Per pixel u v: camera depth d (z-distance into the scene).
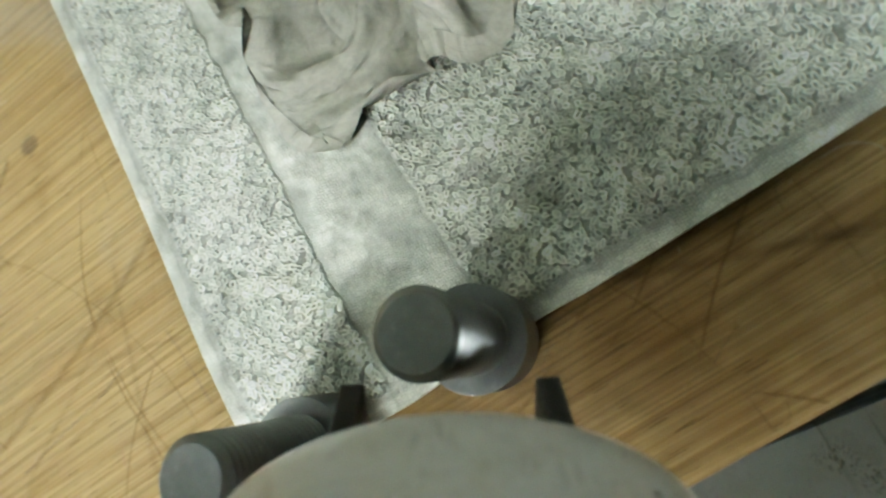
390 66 0.200
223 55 0.232
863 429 0.285
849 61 0.163
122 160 0.239
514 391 0.181
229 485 0.129
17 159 0.264
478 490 0.064
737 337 0.165
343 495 0.066
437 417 0.079
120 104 0.244
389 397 0.188
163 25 0.244
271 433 0.150
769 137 0.166
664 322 0.171
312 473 0.072
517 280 0.182
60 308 0.242
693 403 0.165
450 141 0.196
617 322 0.175
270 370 0.202
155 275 0.230
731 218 0.170
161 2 0.247
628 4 0.185
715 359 0.166
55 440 0.231
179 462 0.132
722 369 0.165
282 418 0.164
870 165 0.162
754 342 0.163
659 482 0.074
